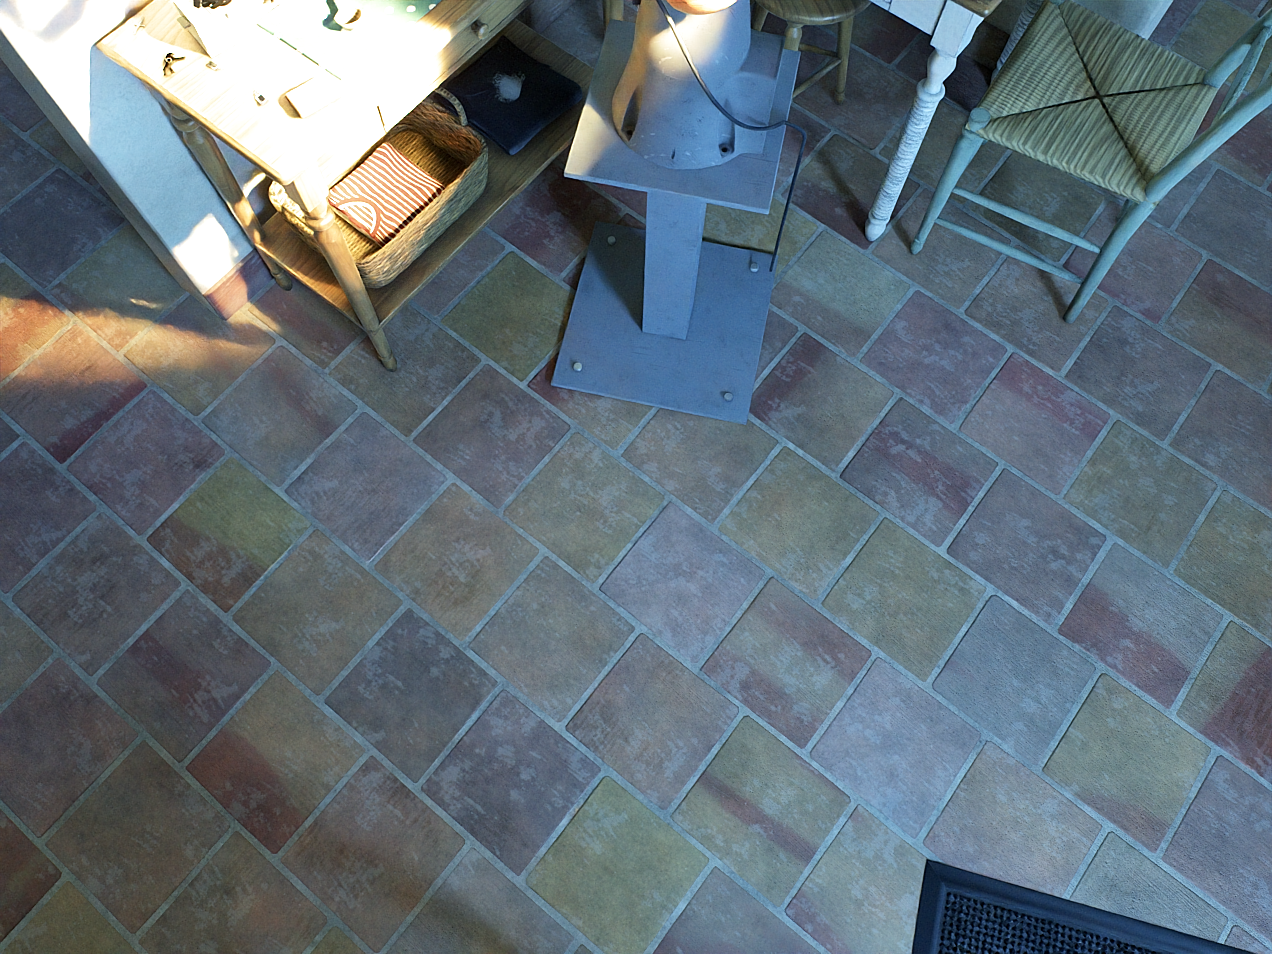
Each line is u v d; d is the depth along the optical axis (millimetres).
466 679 1920
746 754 1871
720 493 2067
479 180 2035
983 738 1886
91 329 2203
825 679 1924
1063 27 1970
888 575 2003
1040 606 1981
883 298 2245
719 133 1519
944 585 1996
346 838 1810
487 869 1792
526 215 2323
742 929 1758
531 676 1923
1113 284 2264
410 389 2152
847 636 1956
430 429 2117
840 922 1763
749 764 1864
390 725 1886
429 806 1833
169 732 1878
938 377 2172
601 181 1536
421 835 1813
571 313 2211
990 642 1953
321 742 1873
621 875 1790
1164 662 1941
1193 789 1853
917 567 2010
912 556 2019
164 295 2236
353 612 1967
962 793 1847
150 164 1787
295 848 1803
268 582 1989
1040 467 2093
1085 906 1773
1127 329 2220
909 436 2118
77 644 1939
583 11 2561
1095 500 2066
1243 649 1952
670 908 1770
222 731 1879
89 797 1833
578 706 1903
